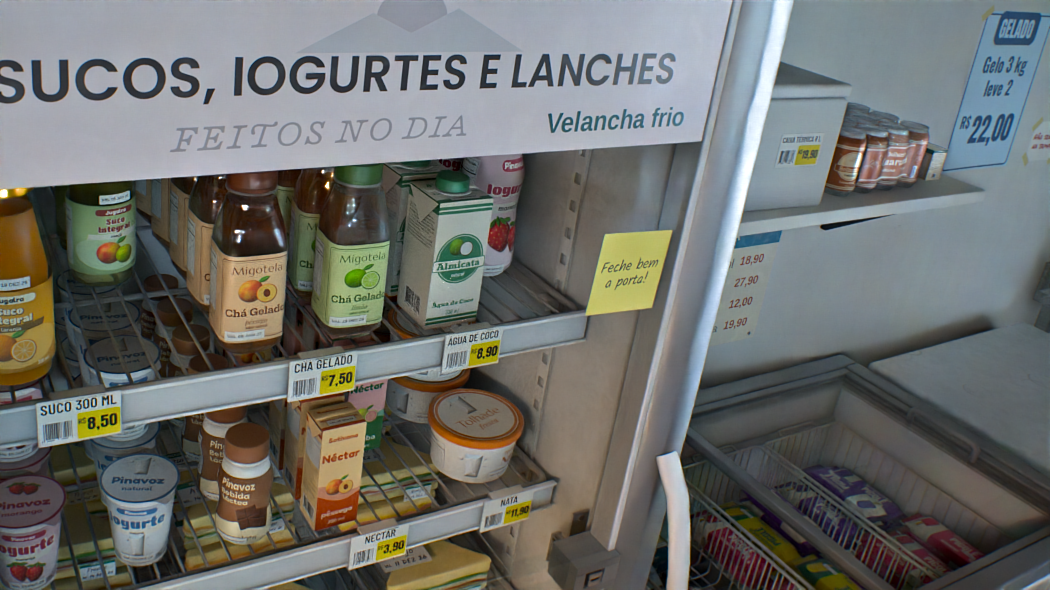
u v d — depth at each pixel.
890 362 2.234
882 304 2.302
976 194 1.811
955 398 2.095
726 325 2.016
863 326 2.298
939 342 2.513
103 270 0.852
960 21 2.028
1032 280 2.644
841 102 1.547
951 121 2.152
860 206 1.644
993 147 2.276
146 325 1.105
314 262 0.829
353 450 0.874
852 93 1.942
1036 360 2.314
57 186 0.901
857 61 1.912
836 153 1.658
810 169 1.576
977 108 2.179
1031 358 2.322
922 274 2.340
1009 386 2.172
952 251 2.368
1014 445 1.929
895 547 1.733
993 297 2.567
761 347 2.125
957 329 2.535
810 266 2.098
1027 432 1.981
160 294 0.884
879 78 1.966
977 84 2.144
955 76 2.094
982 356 2.309
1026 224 2.504
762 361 2.147
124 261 0.863
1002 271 2.537
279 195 0.905
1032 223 2.519
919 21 1.960
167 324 1.042
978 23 2.063
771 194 1.558
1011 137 2.299
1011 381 2.196
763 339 2.117
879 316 2.316
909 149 1.731
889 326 2.357
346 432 0.862
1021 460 1.909
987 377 2.205
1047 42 2.226
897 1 1.902
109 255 0.849
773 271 2.039
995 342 2.392
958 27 2.033
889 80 1.985
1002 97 2.214
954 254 2.379
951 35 2.031
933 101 2.089
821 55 1.853
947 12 1.994
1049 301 2.635
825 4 1.804
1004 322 2.656
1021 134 2.321
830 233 2.087
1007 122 2.265
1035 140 2.362
